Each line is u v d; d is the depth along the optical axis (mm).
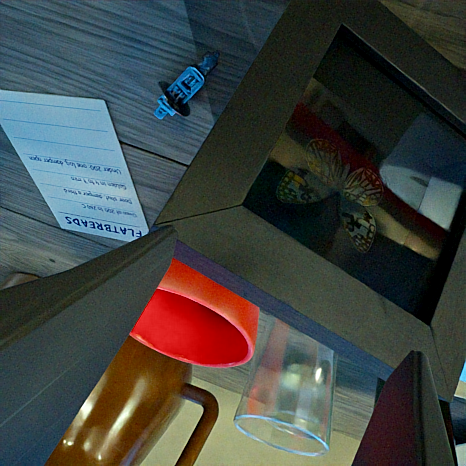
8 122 292
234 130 126
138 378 337
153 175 289
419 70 154
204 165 121
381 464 66
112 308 76
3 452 65
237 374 543
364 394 465
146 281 84
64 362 69
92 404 320
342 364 424
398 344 136
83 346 73
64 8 211
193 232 117
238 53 200
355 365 417
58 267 460
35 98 265
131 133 264
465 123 159
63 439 309
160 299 305
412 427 61
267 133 129
